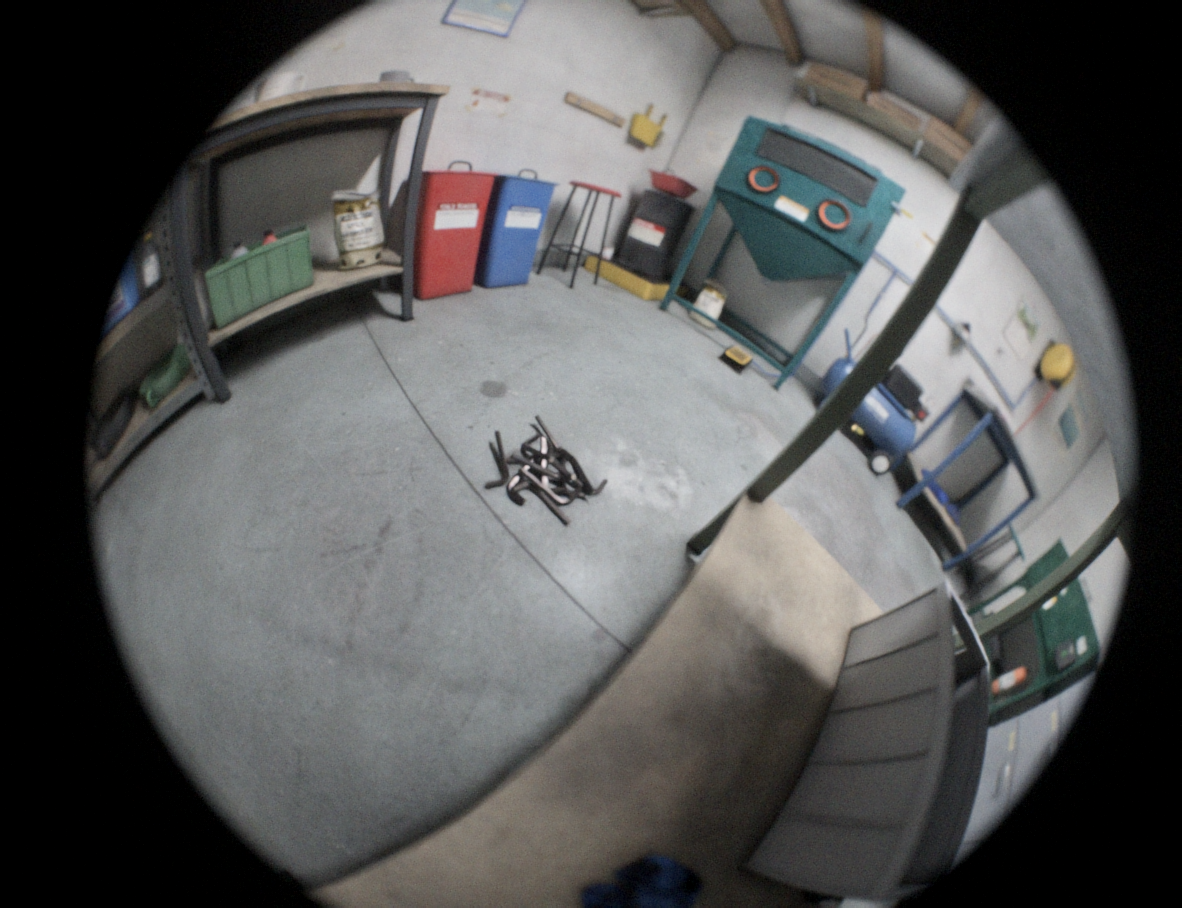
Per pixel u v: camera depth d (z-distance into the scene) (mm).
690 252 1407
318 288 515
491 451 647
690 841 131
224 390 359
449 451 608
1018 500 772
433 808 183
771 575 394
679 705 246
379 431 570
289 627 257
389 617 364
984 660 150
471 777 247
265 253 292
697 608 328
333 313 785
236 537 268
